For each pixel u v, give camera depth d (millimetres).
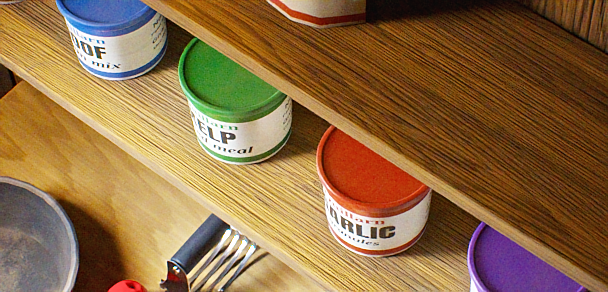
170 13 1389
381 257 1591
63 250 2043
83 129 2216
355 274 1580
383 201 1503
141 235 2107
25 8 1808
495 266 1455
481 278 1448
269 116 1602
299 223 1619
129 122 1704
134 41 1685
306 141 1680
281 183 1649
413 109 1304
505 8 1366
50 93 1743
